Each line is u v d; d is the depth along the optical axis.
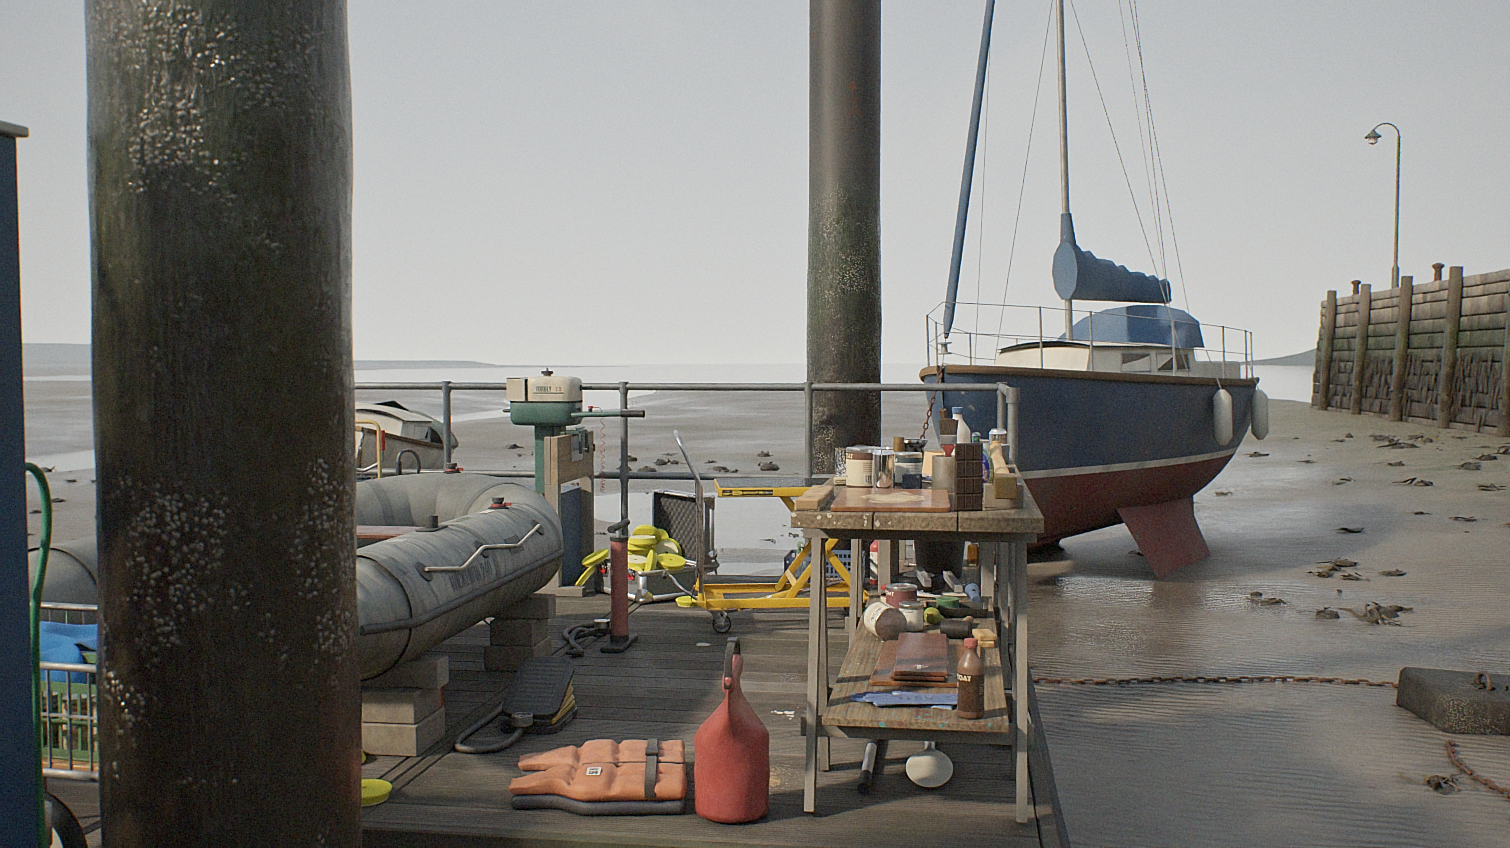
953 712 3.435
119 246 2.070
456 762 3.904
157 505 2.069
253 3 2.067
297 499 2.147
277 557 2.127
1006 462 4.870
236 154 2.062
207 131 2.047
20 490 2.286
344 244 2.245
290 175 2.117
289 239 2.120
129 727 2.112
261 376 2.103
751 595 6.703
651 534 6.797
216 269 2.059
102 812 2.176
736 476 7.224
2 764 2.248
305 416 2.157
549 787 3.495
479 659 5.259
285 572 2.137
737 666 3.439
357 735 2.310
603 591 6.739
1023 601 3.442
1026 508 3.406
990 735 3.409
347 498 2.261
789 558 6.858
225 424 2.079
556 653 5.364
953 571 6.324
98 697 2.175
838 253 7.259
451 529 4.311
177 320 2.053
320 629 2.188
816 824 3.382
